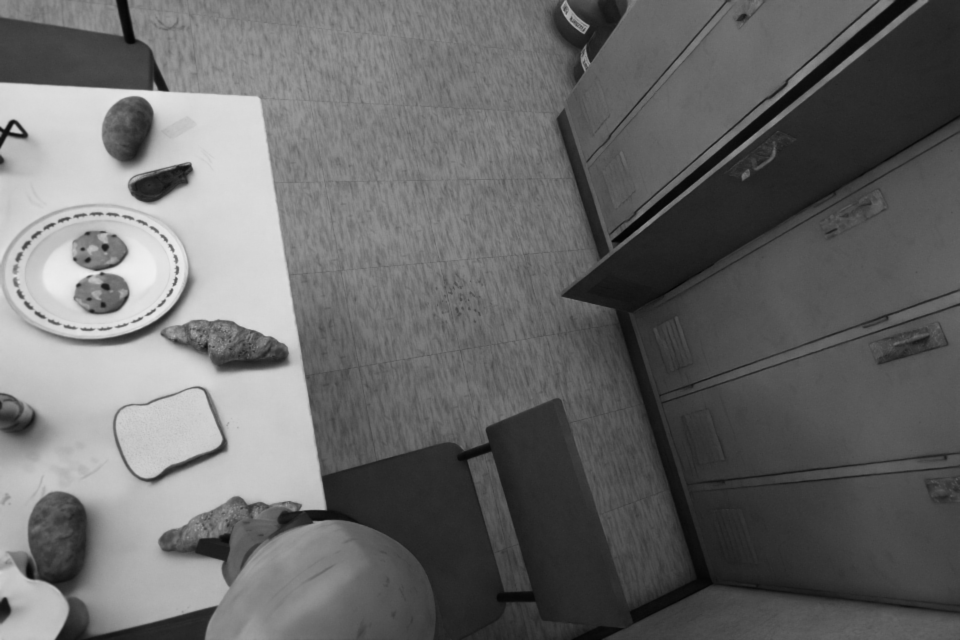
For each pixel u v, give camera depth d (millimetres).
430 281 1843
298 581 312
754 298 1522
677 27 1646
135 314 819
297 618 299
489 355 1846
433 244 1893
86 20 1646
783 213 1371
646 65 1783
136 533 745
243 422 842
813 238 1345
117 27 1678
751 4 1412
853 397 1303
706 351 1705
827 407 1366
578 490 941
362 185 1852
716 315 1652
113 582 719
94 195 857
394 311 1757
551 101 2350
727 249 1548
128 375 799
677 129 1698
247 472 823
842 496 1358
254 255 929
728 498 1696
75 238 822
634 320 2002
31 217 812
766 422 1536
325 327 1650
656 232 1480
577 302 2067
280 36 1904
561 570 1001
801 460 1450
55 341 776
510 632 1589
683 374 1808
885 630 1175
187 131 949
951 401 1118
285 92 1844
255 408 855
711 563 1800
